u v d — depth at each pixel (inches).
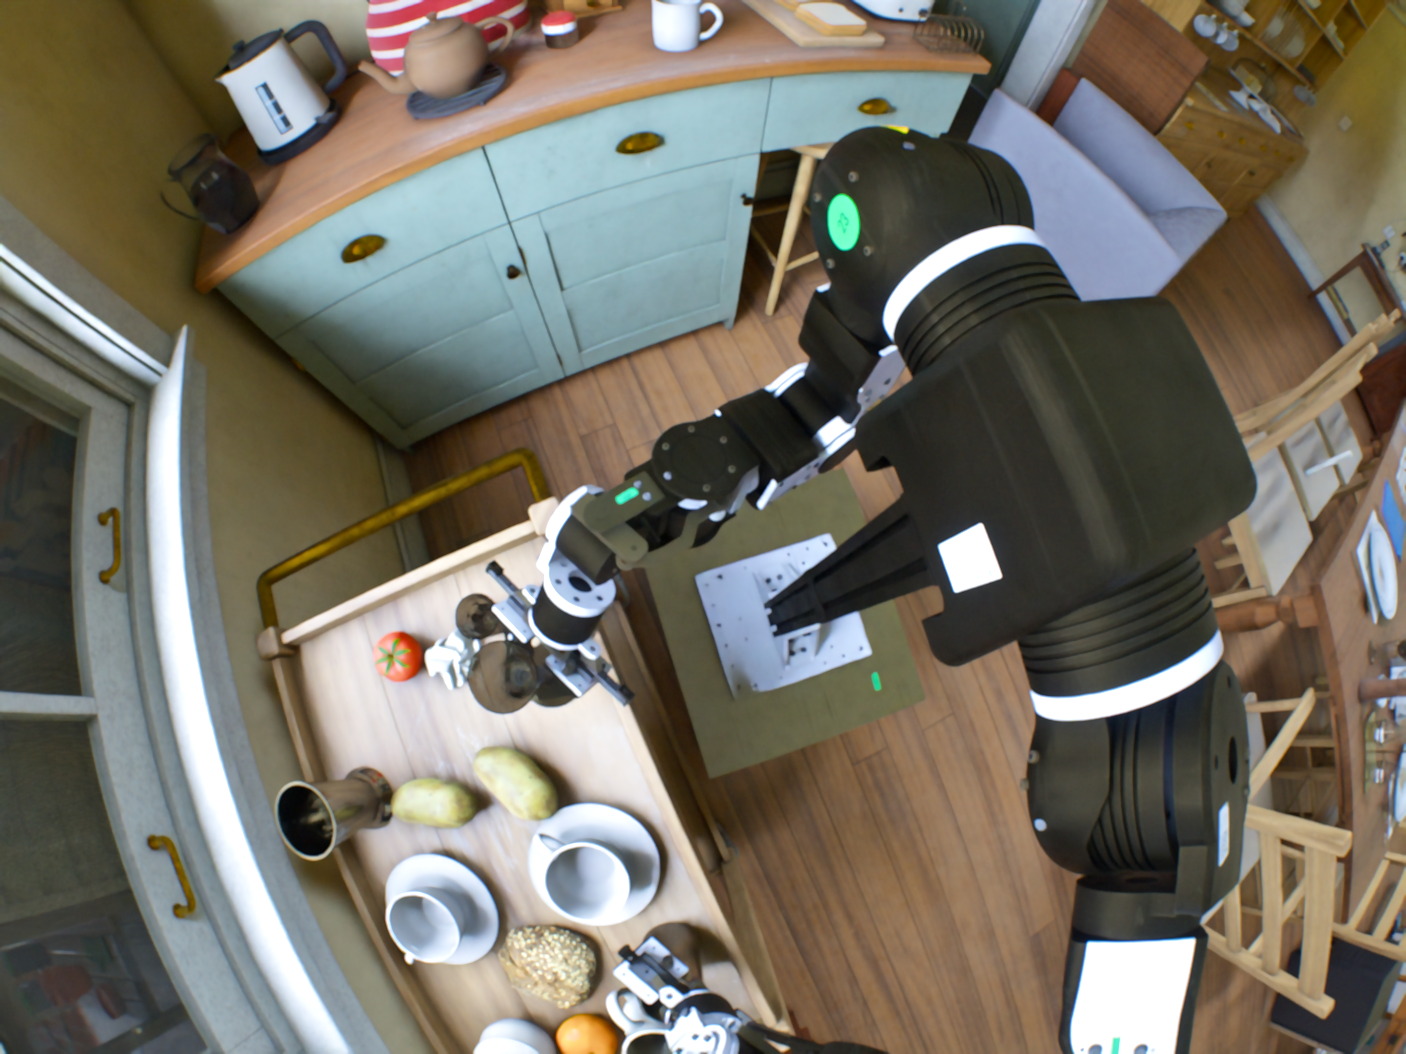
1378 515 25.71
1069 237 42.24
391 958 18.41
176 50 16.82
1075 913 6.65
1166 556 5.31
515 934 19.19
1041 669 7.78
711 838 42.17
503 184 29.66
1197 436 5.46
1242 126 37.39
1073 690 6.97
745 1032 10.11
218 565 22.27
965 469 7.92
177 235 21.80
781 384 17.15
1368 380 59.88
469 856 20.66
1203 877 4.59
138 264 17.97
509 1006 18.95
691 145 32.26
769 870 48.11
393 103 25.58
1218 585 54.32
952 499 8.56
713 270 48.33
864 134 7.87
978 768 50.08
